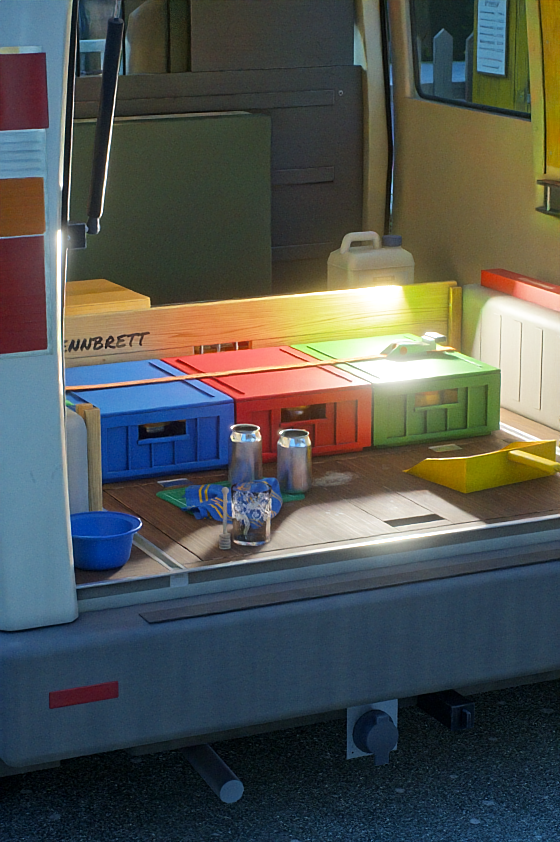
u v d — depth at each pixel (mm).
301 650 3637
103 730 3509
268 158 5364
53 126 3310
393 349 4563
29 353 3367
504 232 5191
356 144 5635
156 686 3532
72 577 3504
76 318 4475
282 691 3639
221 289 5390
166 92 5373
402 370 4458
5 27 3251
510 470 4142
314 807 4041
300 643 3633
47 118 3298
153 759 4261
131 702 3519
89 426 3741
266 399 4250
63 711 3469
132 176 5218
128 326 4529
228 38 5412
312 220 5630
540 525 3942
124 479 4169
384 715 3742
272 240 5593
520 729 4409
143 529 3864
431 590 3726
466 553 3885
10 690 3424
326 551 3746
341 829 3948
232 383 4345
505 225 5184
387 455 4354
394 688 3737
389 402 4382
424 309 4831
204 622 3549
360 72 5592
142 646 3504
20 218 3306
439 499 4048
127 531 3693
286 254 5613
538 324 4568
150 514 3955
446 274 5461
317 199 5622
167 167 5252
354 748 3775
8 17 3251
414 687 3754
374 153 5630
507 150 5138
